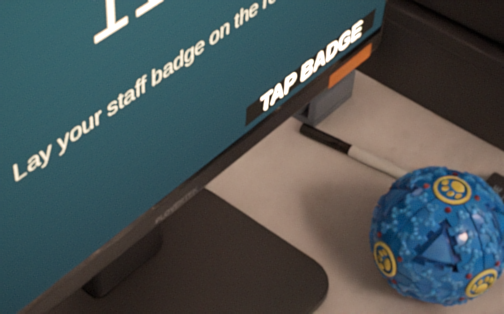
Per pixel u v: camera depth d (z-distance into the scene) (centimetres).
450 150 105.5
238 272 91.3
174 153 75.3
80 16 59.4
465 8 100.6
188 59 70.6
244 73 77.6
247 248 93.2
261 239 94.1
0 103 57.7
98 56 62.6
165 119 72.0
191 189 80.3
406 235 85.0
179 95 71.9
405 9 104.8
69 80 61.5
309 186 101.1
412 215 85.4
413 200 85.8
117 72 64.9
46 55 58.8
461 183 86.4
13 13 55.0
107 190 70.7
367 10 89.0
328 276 93.5
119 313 87.7
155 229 89.8
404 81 109.5
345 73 92.0
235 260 92.2
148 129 71.0
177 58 69.4
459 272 84.7
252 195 99.9
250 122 82.1
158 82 69.1
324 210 99.0
